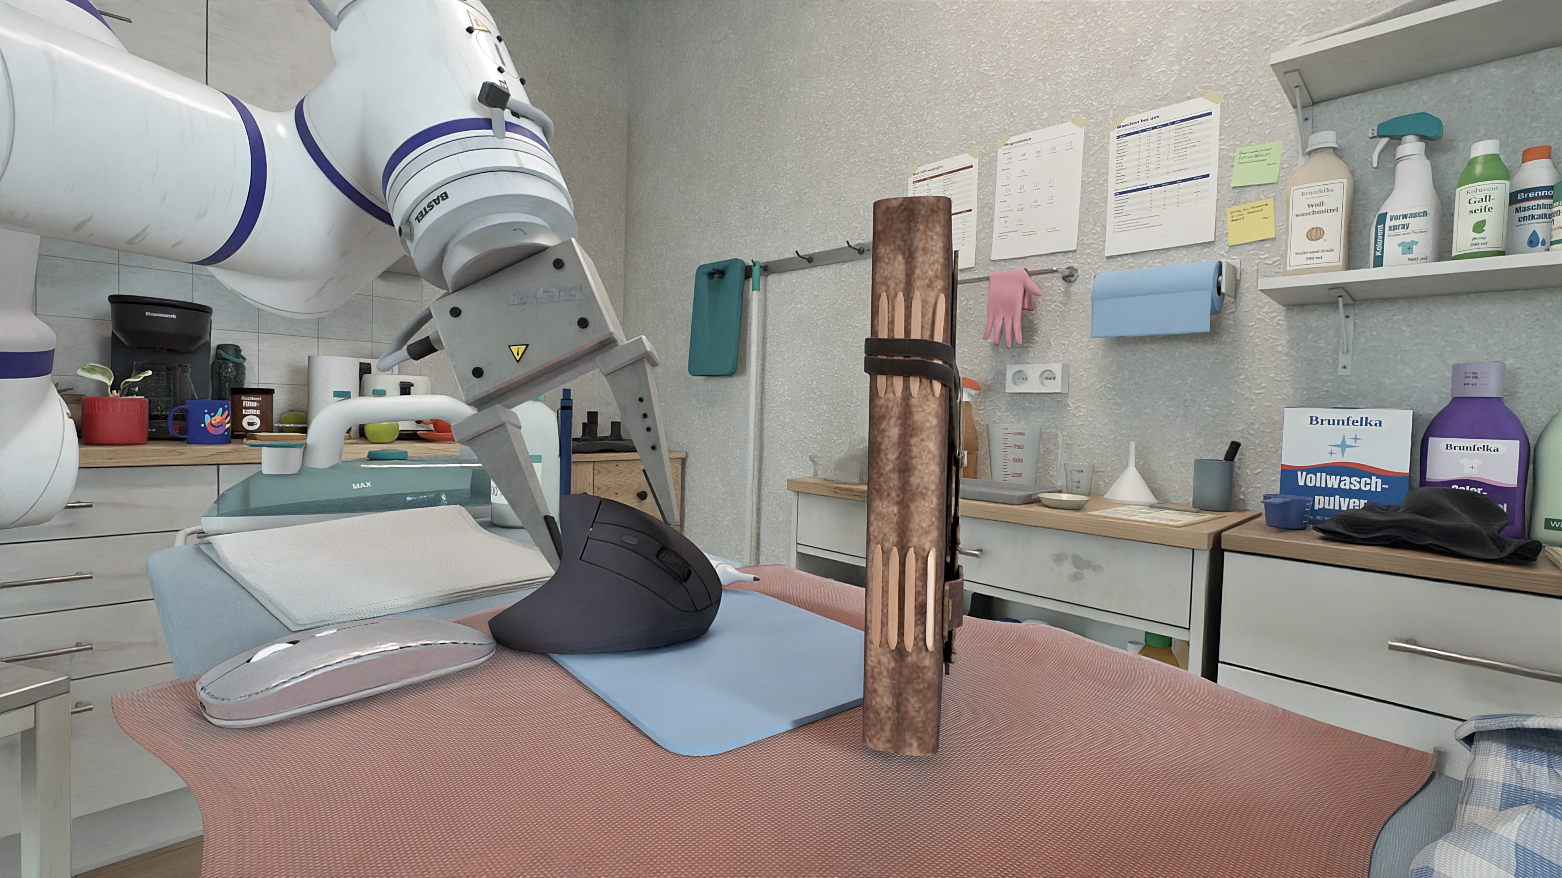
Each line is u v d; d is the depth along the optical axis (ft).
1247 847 0.673
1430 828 0.720
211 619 1.268
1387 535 3.245
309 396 6.280
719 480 8.110
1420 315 3.827
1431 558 2.921
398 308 7.551
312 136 1.314
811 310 7.069
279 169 1.281
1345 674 3.124
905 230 0.796
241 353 6.603
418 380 6.440
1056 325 5.272
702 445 8.335
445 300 1.260
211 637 1.175
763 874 0.615
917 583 0.800
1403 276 3.345
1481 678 2.818
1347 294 3.769
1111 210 4.982
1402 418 3.579
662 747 0.839
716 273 7.973
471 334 1.240
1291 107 4.237
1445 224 3.756
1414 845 0.690
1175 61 4.691
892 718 0.809
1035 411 5.391
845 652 1.157
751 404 7.420
